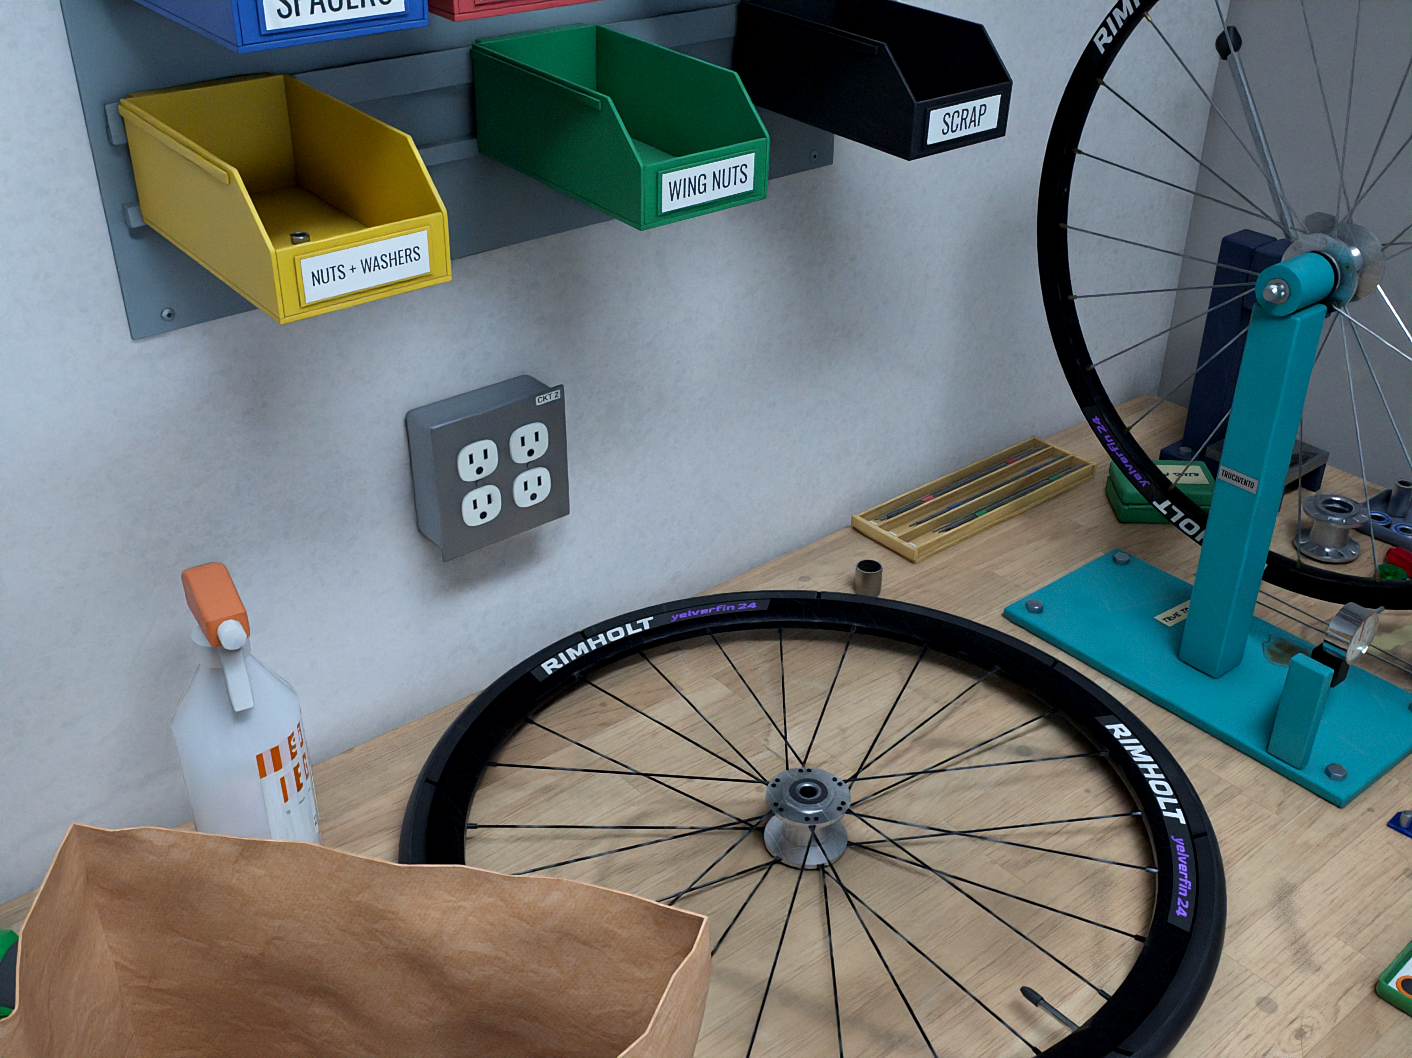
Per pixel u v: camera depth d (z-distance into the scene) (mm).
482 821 1096
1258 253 1440
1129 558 1395
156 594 1014
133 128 846
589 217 1119
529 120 956
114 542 977
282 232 869
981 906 976
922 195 1364
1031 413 1633
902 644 1299
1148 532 1472
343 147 871
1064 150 1256
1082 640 1286
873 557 1426
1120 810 1112
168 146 810
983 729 1196
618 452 1245
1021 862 1063
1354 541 1441
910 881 1045
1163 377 1783
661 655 1282
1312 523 1489
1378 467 1600
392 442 1090
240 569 1049
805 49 1074
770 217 1249
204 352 964
